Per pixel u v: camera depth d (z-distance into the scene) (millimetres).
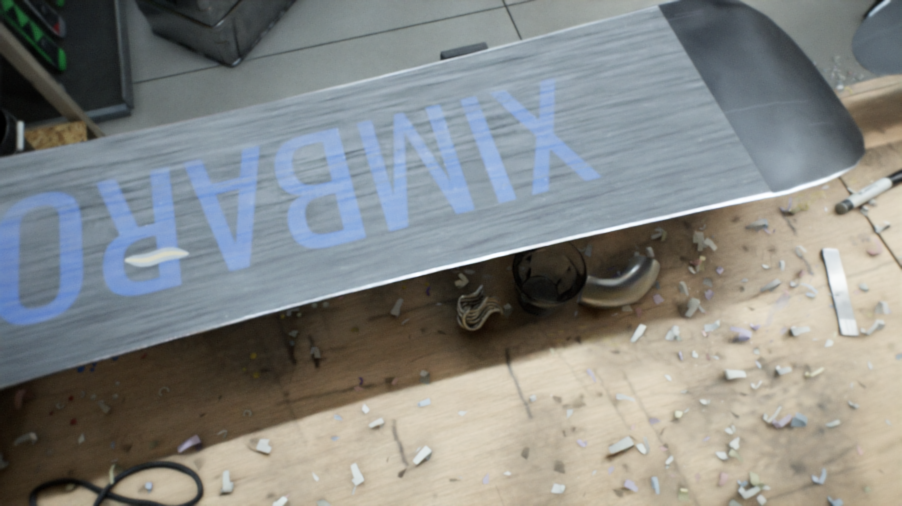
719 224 757
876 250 743
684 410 655
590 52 649
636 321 699
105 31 2037
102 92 1924
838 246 745
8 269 530
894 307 711
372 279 530
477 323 685
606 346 685
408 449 634
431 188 572
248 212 558
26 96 1913
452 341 686
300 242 545
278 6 2092
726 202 568
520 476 623
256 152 587
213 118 604
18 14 1797
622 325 697
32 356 496
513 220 557
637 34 661
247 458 628
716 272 728
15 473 619
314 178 575
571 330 693
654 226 754
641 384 667
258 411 649
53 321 509
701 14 676
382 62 2041
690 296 714
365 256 539
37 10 1911
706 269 729
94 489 608
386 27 2112
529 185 574
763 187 576
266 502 610
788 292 712
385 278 530
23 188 566
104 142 590
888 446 641
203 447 632
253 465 625
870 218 763
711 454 635
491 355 679
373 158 586
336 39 2084
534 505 611
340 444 635
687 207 566
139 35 2080
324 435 639
